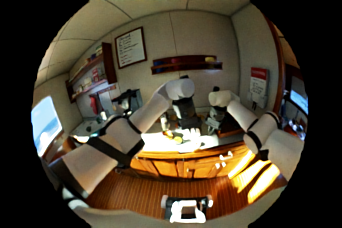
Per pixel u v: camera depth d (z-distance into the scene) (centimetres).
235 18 24.2
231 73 64.4
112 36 51.3
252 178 56.8
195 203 31.1
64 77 57.6
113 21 32.4
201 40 53.5
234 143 40.2
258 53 27.4
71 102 83.2
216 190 69.0
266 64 24.3
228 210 33.2
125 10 24.0
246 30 24.2
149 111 24.8
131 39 55.2
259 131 13.5
